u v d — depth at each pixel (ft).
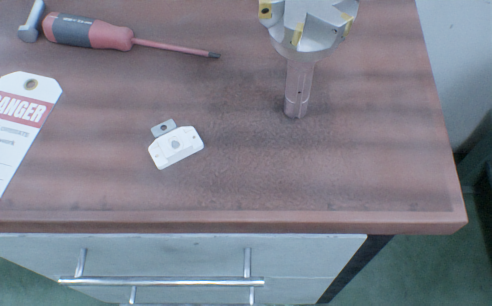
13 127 1.395
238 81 1.473
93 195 1.279
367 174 1.296
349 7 0.997
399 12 1.614
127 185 1.293
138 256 1.786
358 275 3.534
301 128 1.378
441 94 3.207
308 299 2.837
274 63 1.509
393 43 1.542
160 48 1.520
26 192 1.288
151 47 1.554
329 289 2.827
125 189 1.287
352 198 1.259
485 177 3.934
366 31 1.572
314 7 0.955
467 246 3.632
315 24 0.965
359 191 1.270
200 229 1.302
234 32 1.582
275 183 1.287
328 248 1.646
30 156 1.347
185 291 2.585
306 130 1.374
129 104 1.435
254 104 1.427
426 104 1.413
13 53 1.553
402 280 3.509
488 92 3.178
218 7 1.645
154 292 2.626
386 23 1.589
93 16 1.633
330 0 0.964
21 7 1.665
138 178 1.303
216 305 2.259
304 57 1.037
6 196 1.283
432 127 1.371
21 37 1.548
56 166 1.328
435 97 1.426
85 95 1.456
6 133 1.385
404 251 3.623
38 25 1.617
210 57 1.527
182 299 2.883
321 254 1.733
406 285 3.489
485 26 2.569
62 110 1.428
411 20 1.594
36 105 1.435
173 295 2.728
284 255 1.755
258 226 1.271
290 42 0.966
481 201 3.823
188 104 1.431
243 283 1.585
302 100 1.303
